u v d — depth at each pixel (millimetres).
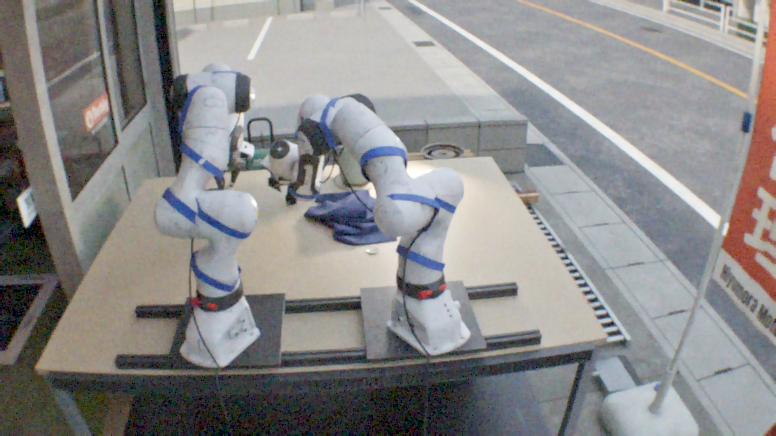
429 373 1311
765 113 1258
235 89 1325
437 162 2426
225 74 1341
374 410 1922
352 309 1523
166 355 1307
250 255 1788
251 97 1360
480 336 1352
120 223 2002
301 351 1331
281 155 1728
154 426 1819
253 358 1298
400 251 1316
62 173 1747
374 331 1386
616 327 2531
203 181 1257
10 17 1421
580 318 1443
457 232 1886
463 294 1513
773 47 1177
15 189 3675
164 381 1267
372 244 1833
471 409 1905
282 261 1753
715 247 1541
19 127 1590
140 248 1835
